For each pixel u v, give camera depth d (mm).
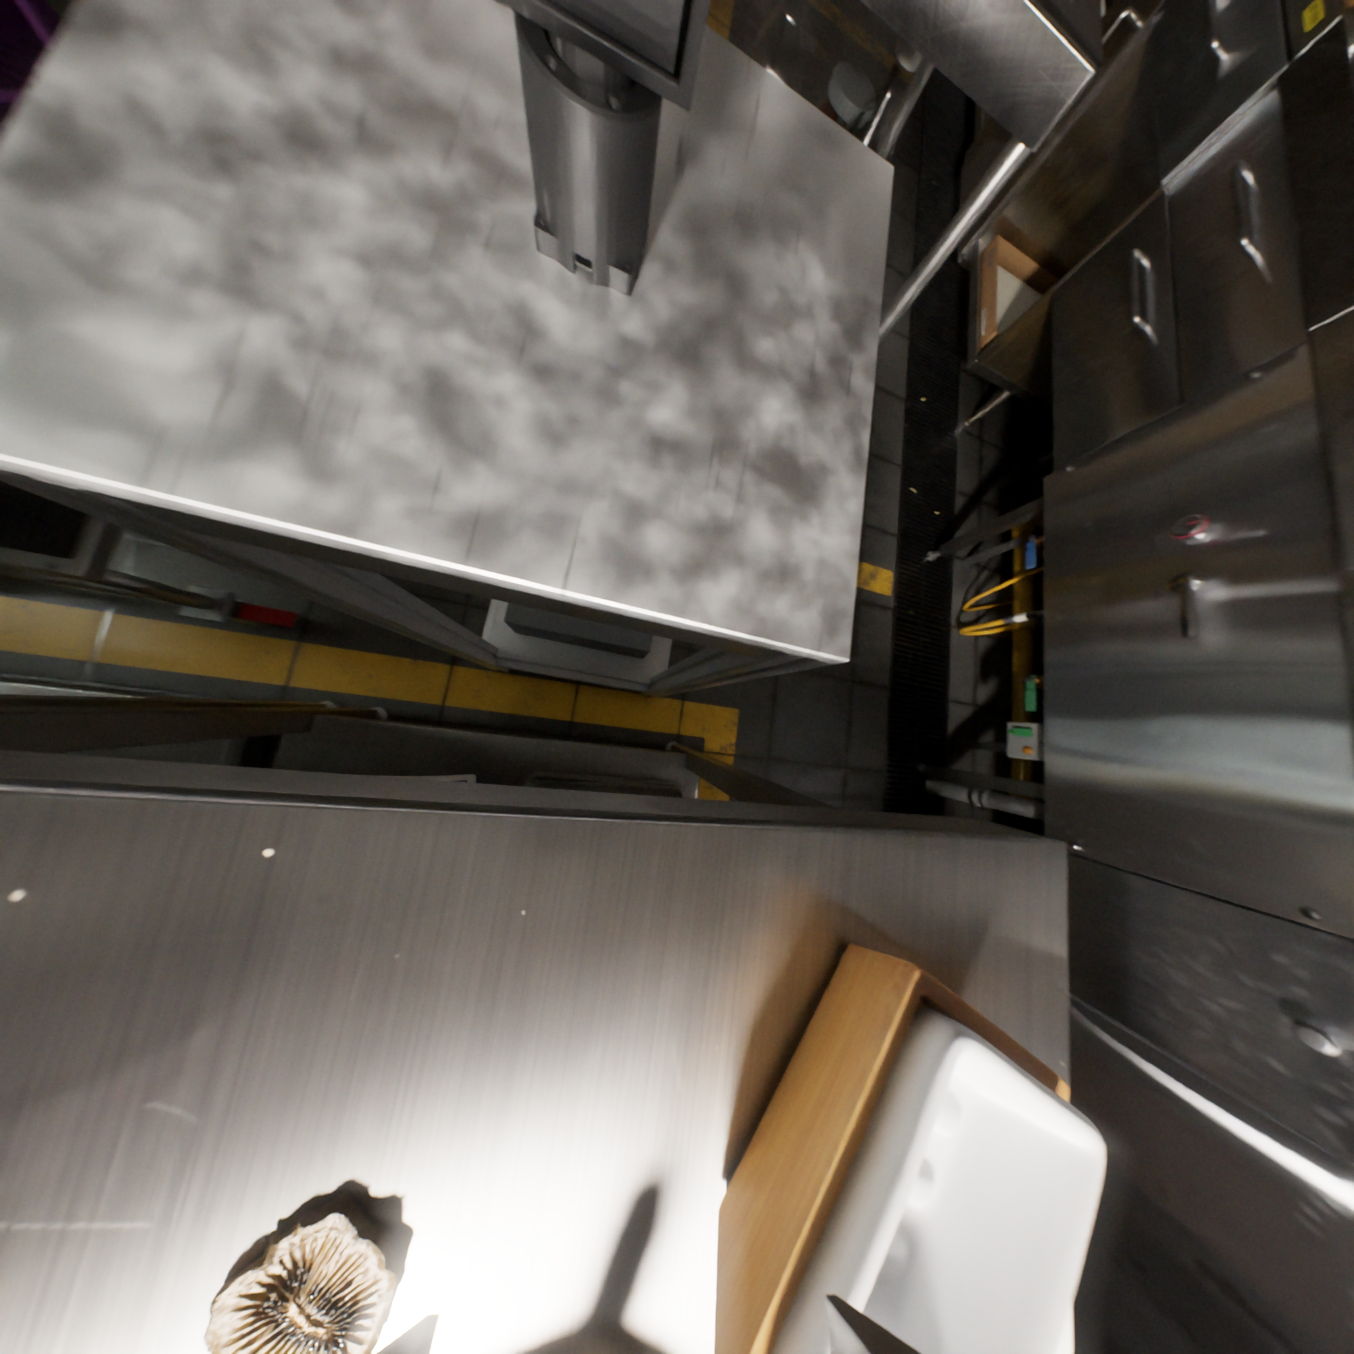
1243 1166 515
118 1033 85
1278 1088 501
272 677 708
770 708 1041
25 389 123
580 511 177
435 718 785
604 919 119
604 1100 114
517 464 170
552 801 137
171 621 671
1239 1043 534
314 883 98
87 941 84
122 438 129
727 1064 127
